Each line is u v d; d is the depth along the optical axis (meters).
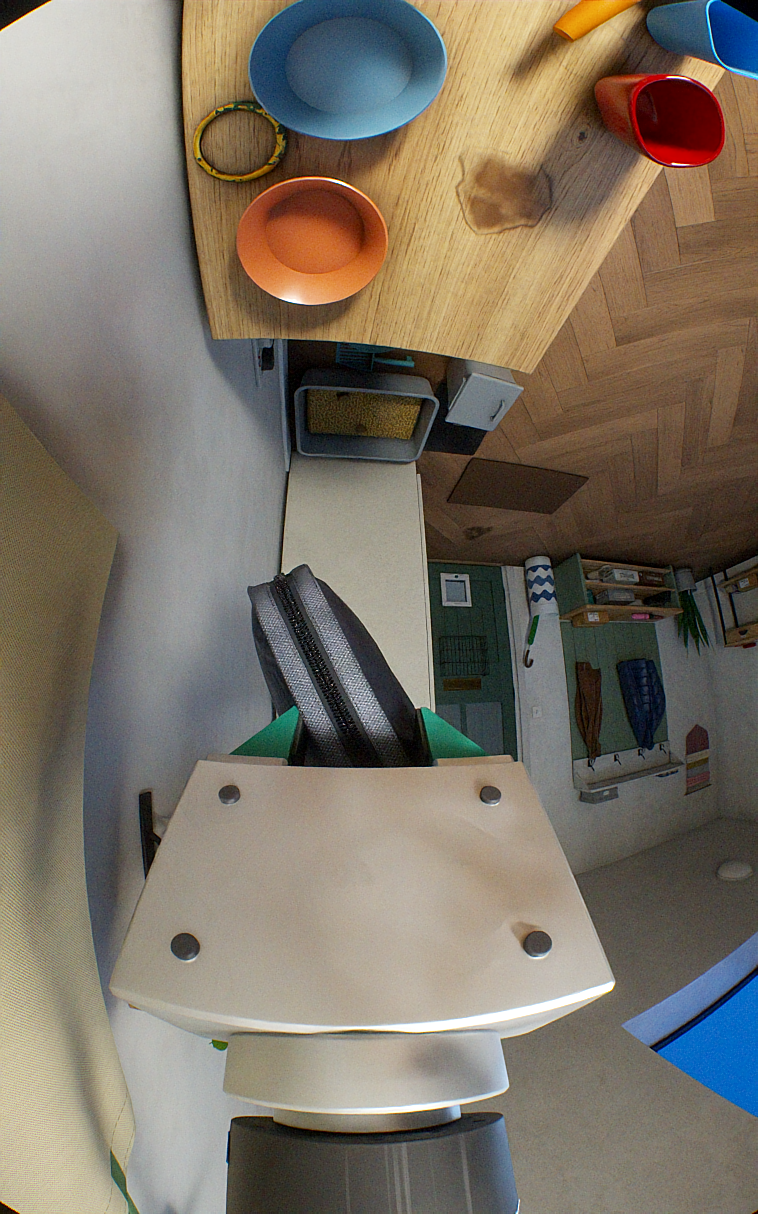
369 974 0.055
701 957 1.064
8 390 0.114
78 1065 0.053
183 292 0.287
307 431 1.499
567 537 2.564
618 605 3.037
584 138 0.135
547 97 0.105
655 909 1.679
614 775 2.759
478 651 2.871
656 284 0.745
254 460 0.849
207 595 0.538
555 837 0.086
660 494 1.936
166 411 0.322
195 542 0.469
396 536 1.623
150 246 0.194
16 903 0.070
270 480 1.156
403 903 0.070
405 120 0.131
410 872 0.078
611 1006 0.977
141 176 0.133
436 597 2.924
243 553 0.803
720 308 0.740
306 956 0.058
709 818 2.854
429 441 1.615
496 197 0.213
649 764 2.843
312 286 0.299
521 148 0.160
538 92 0.102
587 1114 0.447
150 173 0.140
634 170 0.150
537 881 0.074
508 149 0.163
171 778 0.369
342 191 0.200
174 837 0.079
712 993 0.907
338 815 0.092
